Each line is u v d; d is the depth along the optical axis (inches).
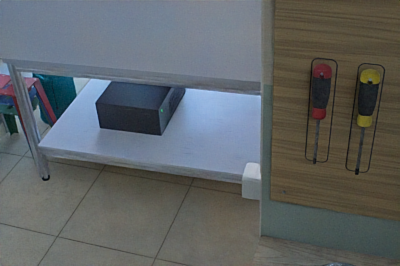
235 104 112.80
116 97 106.19
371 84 35.91
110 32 84.72
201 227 98.74
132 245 96.18
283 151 43.35
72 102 116.92
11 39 90.86
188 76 85.95
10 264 93.94
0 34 90.86
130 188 108.06
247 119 108.40
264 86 40.95
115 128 107.68
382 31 35.09
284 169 44.39
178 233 97.88
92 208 104.13
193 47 82.31
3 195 108.33
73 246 96.65
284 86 39.83
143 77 88.92
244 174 47.79
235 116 109.44
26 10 86.51
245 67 81.92
